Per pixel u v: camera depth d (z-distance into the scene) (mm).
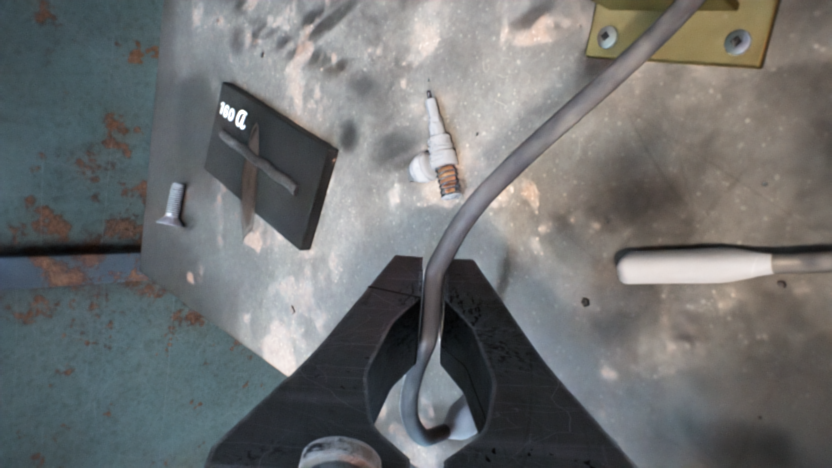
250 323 390
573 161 232
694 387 203
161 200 474
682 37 200
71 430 750
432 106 270
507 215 253
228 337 877
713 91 198
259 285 382
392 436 302
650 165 212
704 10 194
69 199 685
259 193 366
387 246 303
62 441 746
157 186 479
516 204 250
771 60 186
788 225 184
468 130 267
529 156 169
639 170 215
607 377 224
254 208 368
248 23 386
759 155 189
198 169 433
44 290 690
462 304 173
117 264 724
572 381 234
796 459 183
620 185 220
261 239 380
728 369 196
